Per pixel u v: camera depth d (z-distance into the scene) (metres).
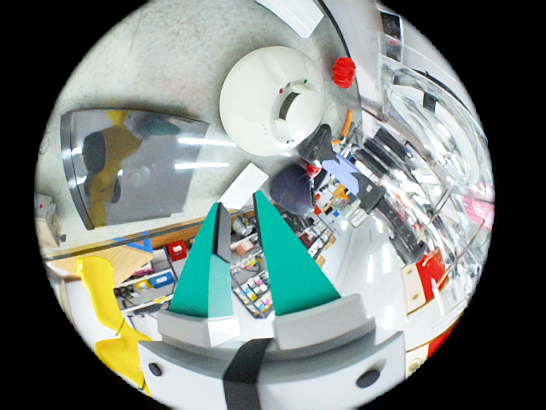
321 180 0.393
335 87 0.173
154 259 1.498
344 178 0.214
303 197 0.260
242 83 0.073
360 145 0.733
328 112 0.226
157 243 1.481
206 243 0.052
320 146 0.229
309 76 0.082
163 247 1.549
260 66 0.065
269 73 0.069
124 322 0.109
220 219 0.064
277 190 0.280
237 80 0.072
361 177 0.195
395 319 0.590
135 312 0.650
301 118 0.100
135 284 0.980
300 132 0.116
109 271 0.194
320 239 3.677
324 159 0.233
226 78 0.078
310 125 0.113
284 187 0.269
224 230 0.065
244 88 0.076
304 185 0.266
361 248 3.794
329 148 0.227
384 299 1.119
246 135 0.111
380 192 0.170
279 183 0.274
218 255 0.051
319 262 2.868
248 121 0.097
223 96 0.086
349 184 0.210
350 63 0.091
